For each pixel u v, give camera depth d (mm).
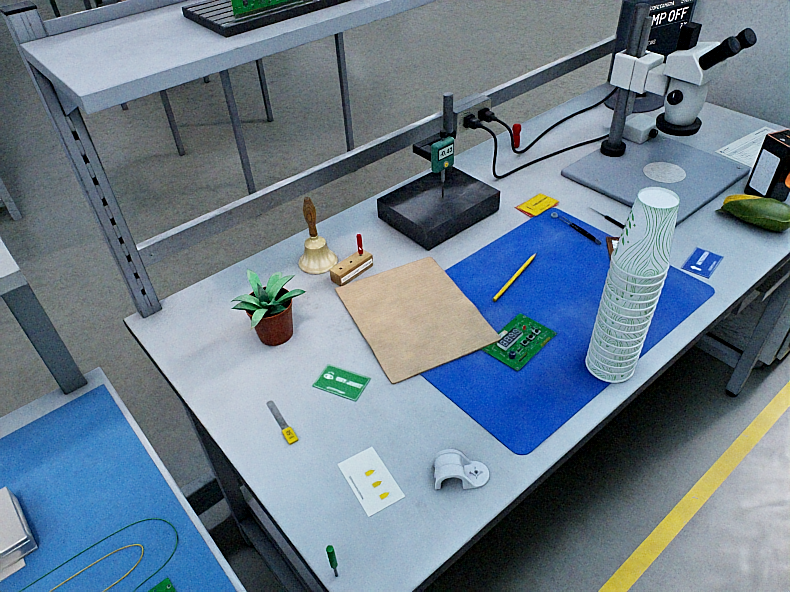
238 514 1641
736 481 1853
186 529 855
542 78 1634
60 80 732
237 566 1732
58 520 875
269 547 1602
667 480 1866
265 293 1065
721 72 1278
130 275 1118
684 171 1450
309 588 1464
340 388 1029
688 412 2047
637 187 1410
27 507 893
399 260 1278
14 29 821
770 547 1700
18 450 968
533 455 917
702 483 1853
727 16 1668
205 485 1728
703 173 1441
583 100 1793
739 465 1892
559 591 1640
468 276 1227
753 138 1581
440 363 1053
